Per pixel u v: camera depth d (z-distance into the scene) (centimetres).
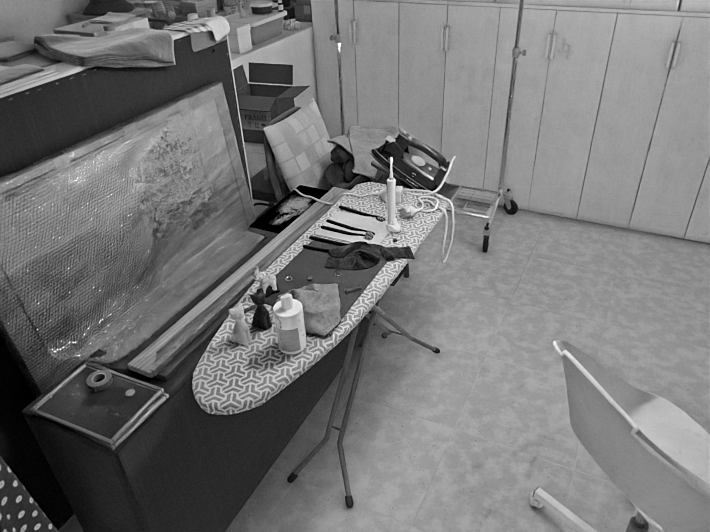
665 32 289.2
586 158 338.6
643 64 300.7
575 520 183.7
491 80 339.5
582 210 356.0
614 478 130.9
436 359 262.2
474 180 377.8
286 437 218.9
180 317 178.1
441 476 211.3
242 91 296.3
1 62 174.3
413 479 210.6
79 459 147.7
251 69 299.0
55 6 326.9
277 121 263.5
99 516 164.1
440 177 214.4
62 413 144.9
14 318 155.9
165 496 157.8
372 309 200.0
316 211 223.2
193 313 172.9
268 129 252.5
